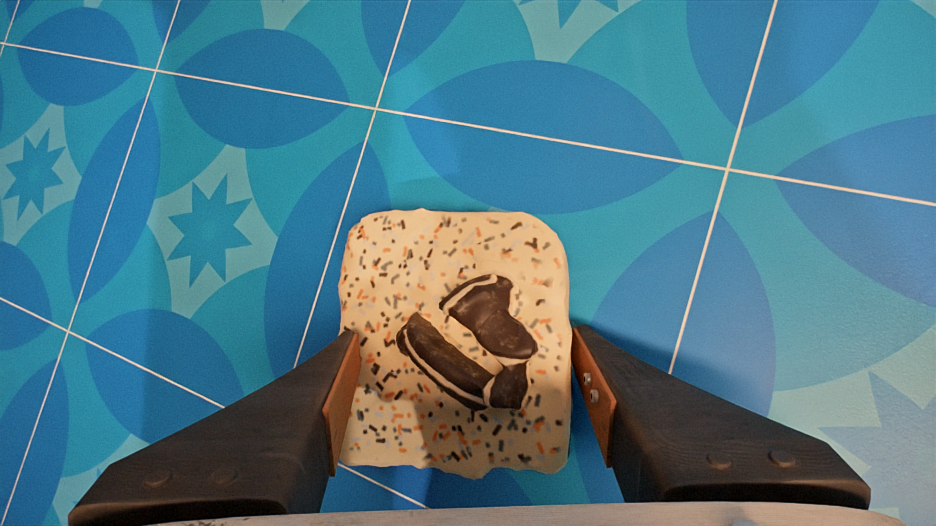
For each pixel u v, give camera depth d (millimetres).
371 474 226
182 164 293
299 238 257
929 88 176
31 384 309
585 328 181
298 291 253
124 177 308
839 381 173
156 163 300
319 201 256
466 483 211
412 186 240
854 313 174
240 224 272
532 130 223
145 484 110
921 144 175
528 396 165
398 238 189
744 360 183
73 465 287
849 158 181
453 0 247
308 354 246
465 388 163
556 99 221
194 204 285
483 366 171
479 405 166
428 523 96
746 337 184
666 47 209
